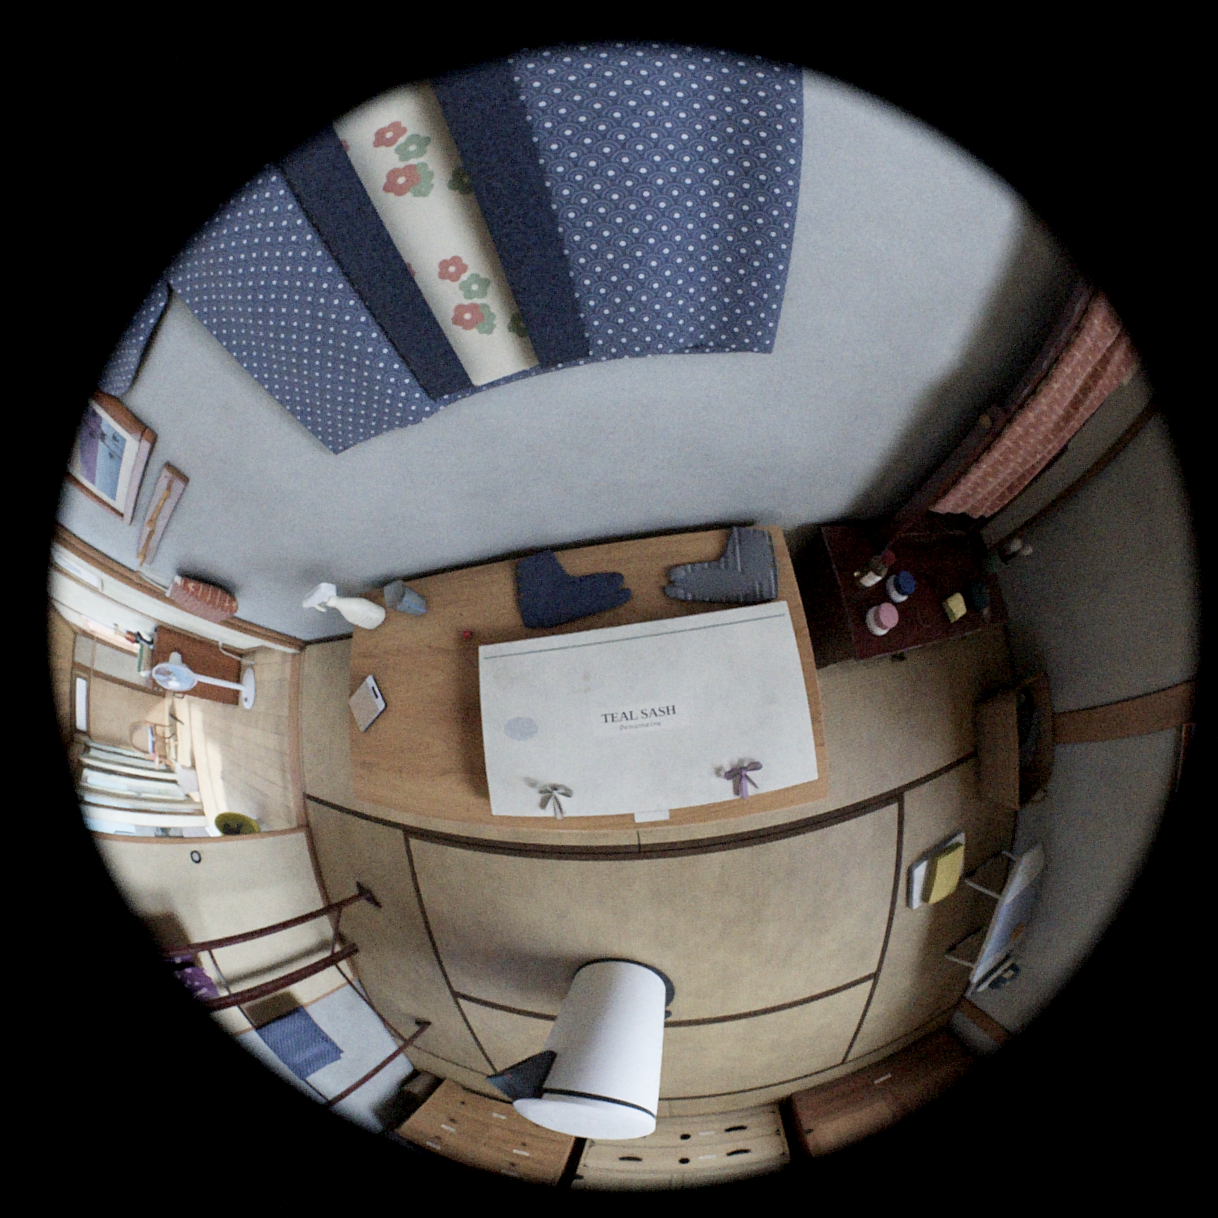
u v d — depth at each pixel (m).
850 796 0.869
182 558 0.381
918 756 0.858
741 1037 0.549
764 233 0.151
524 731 0.613
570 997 0.589
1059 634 0.555
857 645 0.664
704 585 0.692
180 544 0.335
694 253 0.190
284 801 1.064
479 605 0.756
